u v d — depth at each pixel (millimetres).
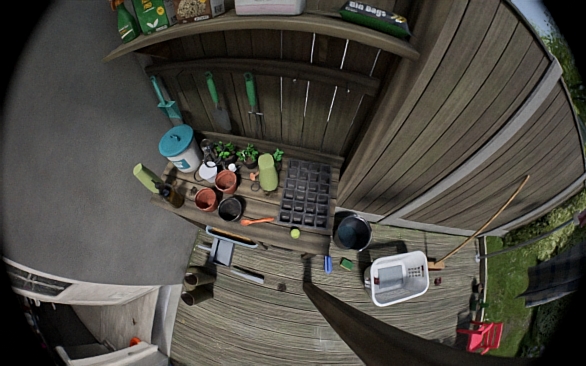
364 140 629
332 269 1397
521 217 830
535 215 757
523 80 193
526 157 407
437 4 173
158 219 922
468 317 1020
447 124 534
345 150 855
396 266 1393
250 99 568
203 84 643
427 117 547
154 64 513
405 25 225
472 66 302
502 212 912
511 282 1078
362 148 669
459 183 813
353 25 263
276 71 509
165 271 997
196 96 711
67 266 242
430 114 531
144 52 355
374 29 272
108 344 594
